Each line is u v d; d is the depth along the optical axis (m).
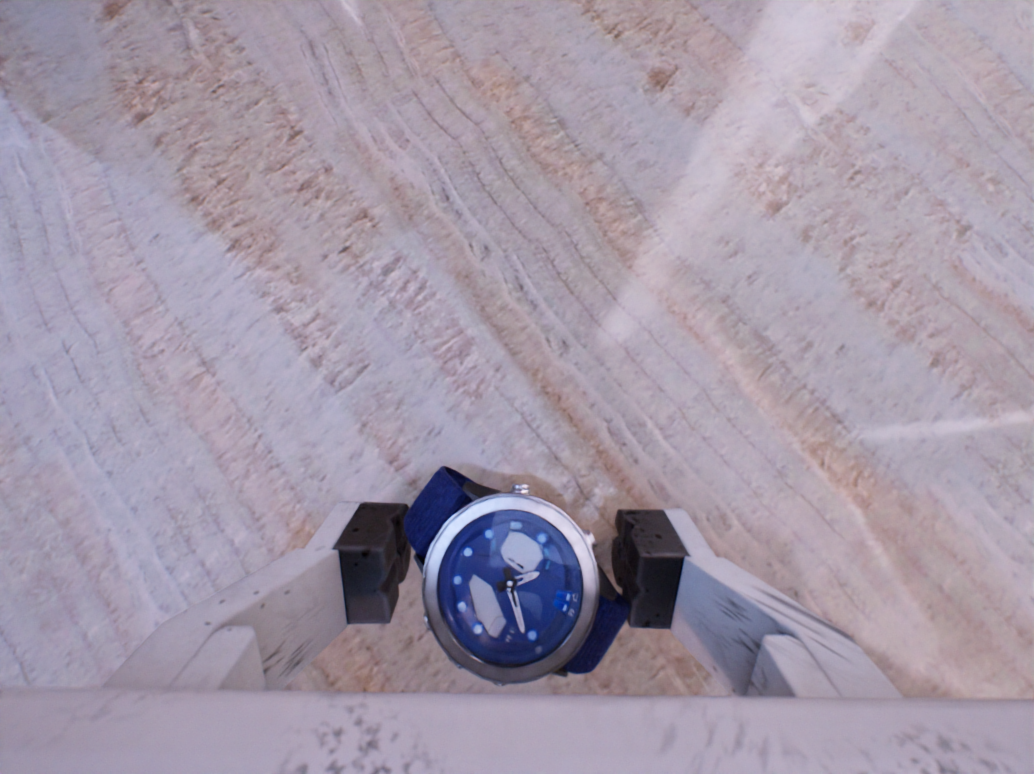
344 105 0.126
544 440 0.104
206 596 0.100
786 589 0.096
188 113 0.127
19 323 0.115
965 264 0.110
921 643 0.093
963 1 0.126
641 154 0.119
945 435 0.102
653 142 0.120
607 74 0.125
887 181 0.115
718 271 0.112
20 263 0.119
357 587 0.075
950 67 0.122
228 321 0.113
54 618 0.100
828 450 0.102
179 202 0.121
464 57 0.128
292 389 0.109
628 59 0.126
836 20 0.126
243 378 0.110
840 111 0.120
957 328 0.107
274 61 0.130
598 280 0.112
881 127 0.118
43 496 0.106
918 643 0.093
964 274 0.109
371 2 0.133
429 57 0.128
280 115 0.126
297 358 0.111
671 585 0.076
